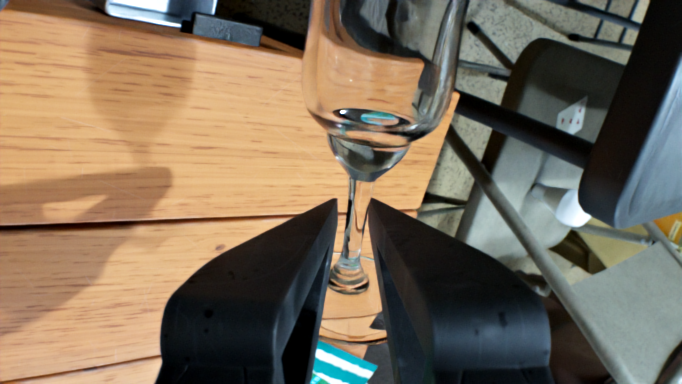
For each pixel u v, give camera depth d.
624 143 0.280
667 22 0.253
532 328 0.070
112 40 0.167
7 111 0.155
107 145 0.184
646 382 0.515
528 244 0.583
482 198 0.674
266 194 0.244
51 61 0.157
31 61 0.153
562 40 1.422
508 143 0.642
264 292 0.078
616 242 1.686
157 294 0.231
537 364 0.070
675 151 0.302
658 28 0.257
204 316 0.072
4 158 0.161
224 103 0.207
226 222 0.238
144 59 0.177
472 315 0.071
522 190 0.737
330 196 0.272
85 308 0.210
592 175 0.299
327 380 0.357
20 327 0.193
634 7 1.222
